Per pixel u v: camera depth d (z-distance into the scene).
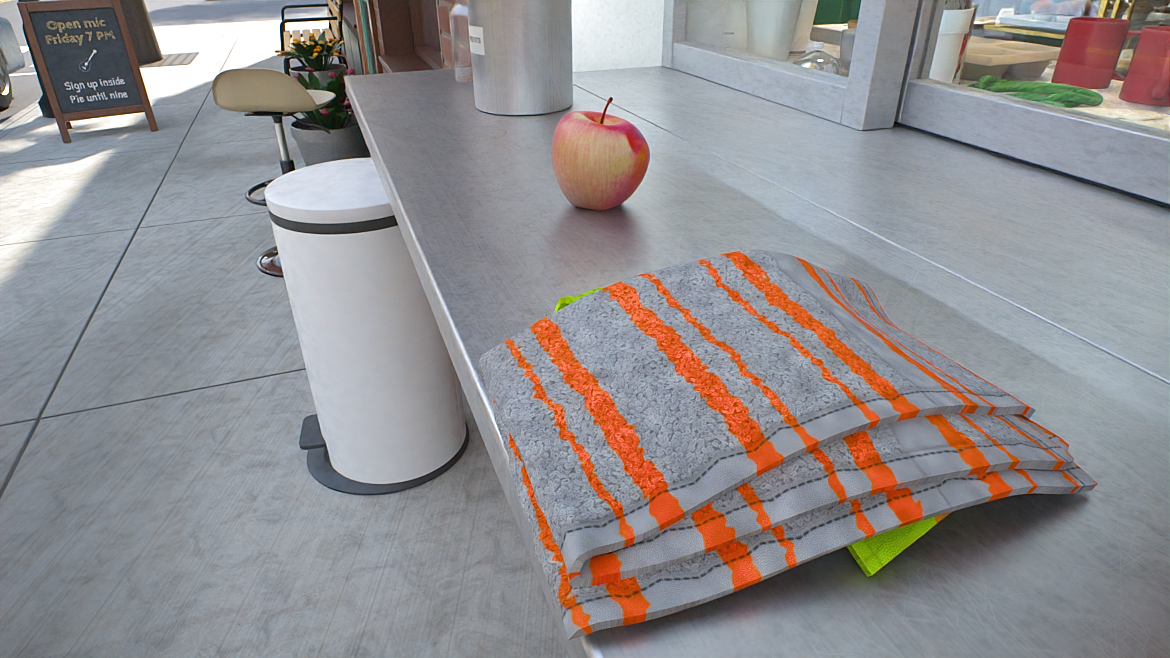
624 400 0.257
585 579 0.213
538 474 0.237
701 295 0.305
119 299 2.497
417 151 0.691
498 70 0.801
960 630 0.209
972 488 0.233
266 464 1.698
